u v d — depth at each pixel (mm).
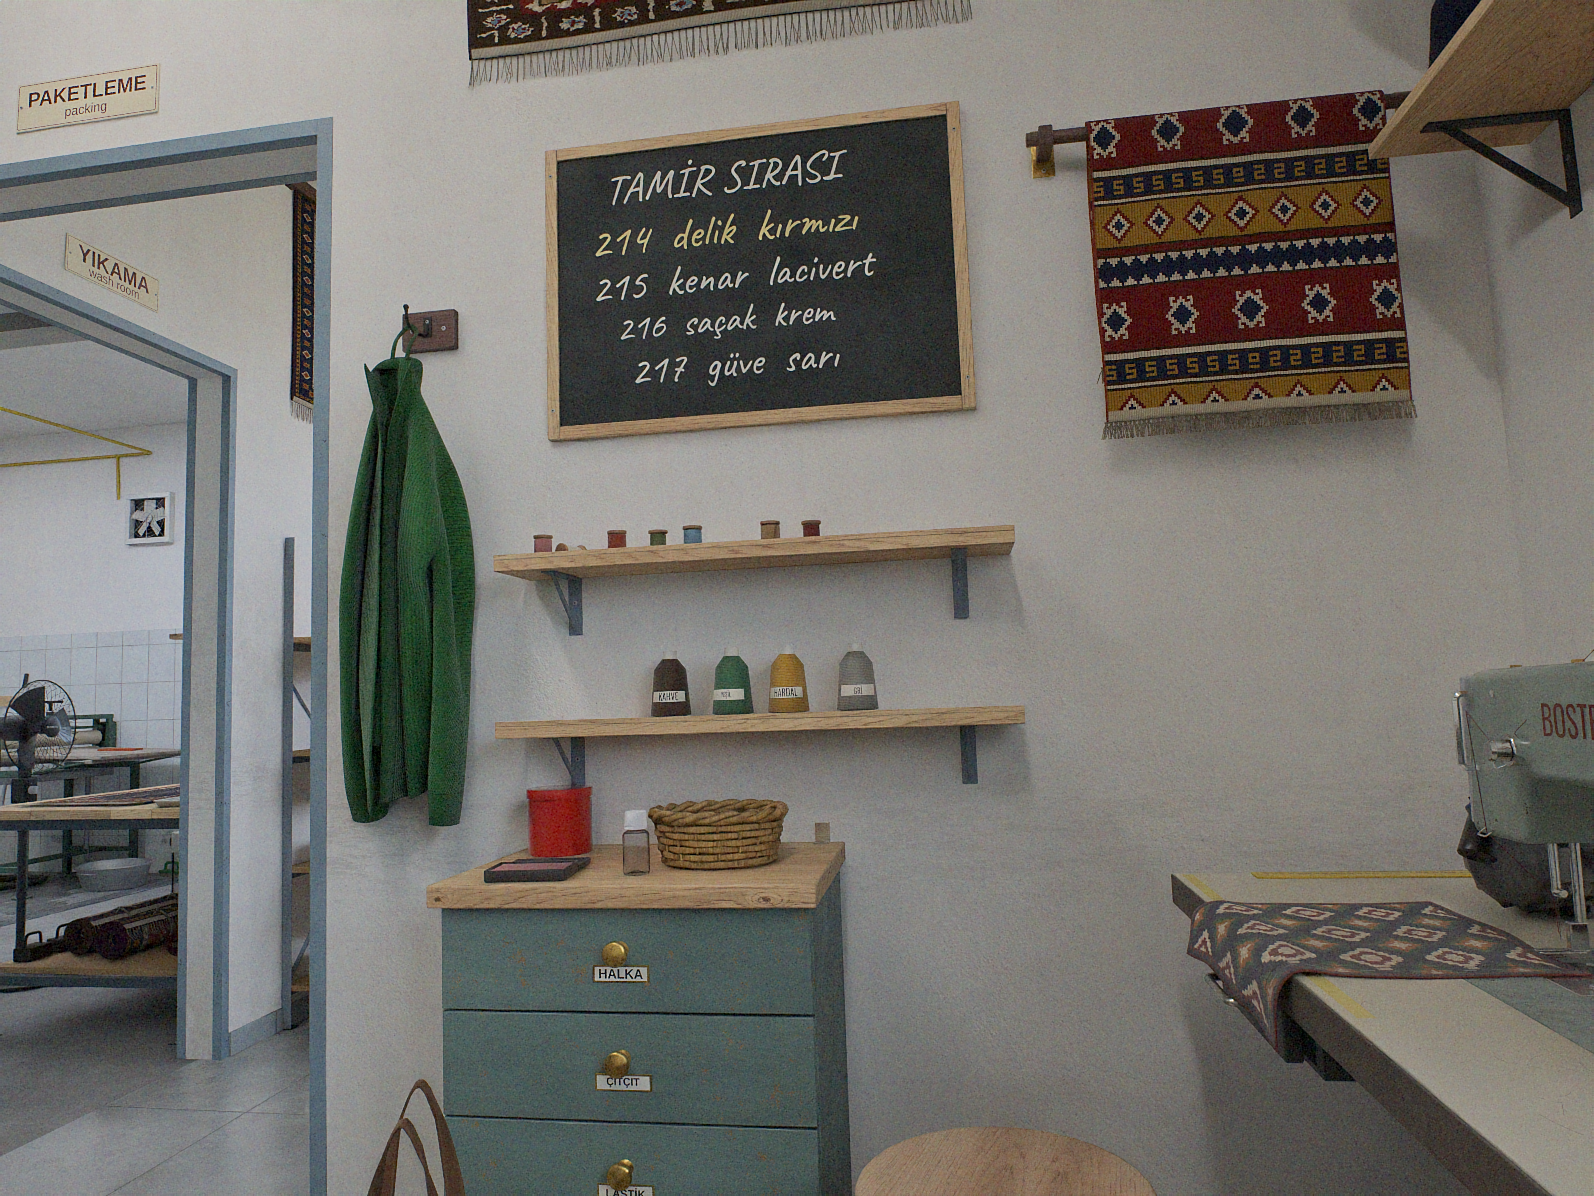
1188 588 1580
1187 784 1556
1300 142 1542
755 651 1679
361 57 1895
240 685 3220
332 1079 1729
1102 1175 1113
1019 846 1586
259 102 1922
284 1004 3327
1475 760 899
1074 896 1567
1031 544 1624
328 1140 1721
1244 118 1558
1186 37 1656
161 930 3553
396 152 1865
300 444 3587
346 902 1753
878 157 1705
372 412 1693
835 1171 1400
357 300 1851
